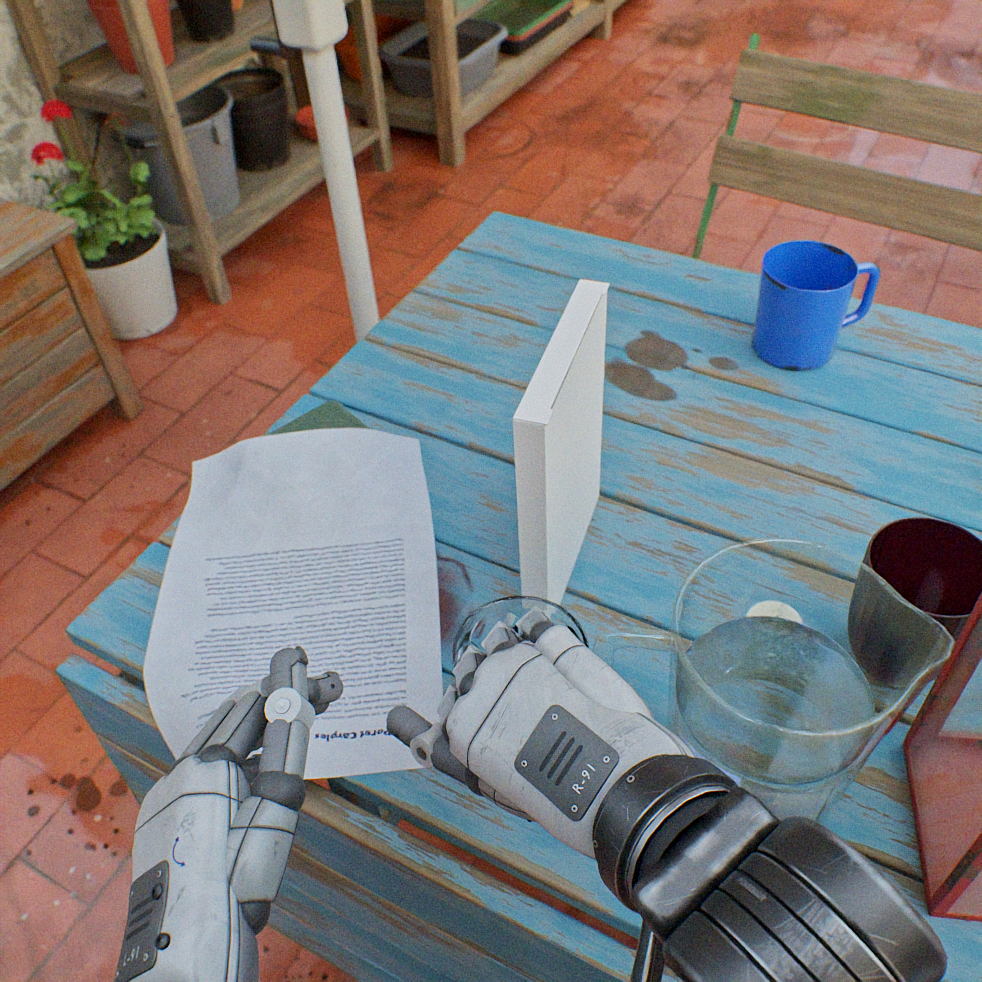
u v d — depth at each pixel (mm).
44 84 2024
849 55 3144
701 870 338
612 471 768
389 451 769
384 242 2417
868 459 766
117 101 1953
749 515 728
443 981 706
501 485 762
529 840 555
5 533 1751
